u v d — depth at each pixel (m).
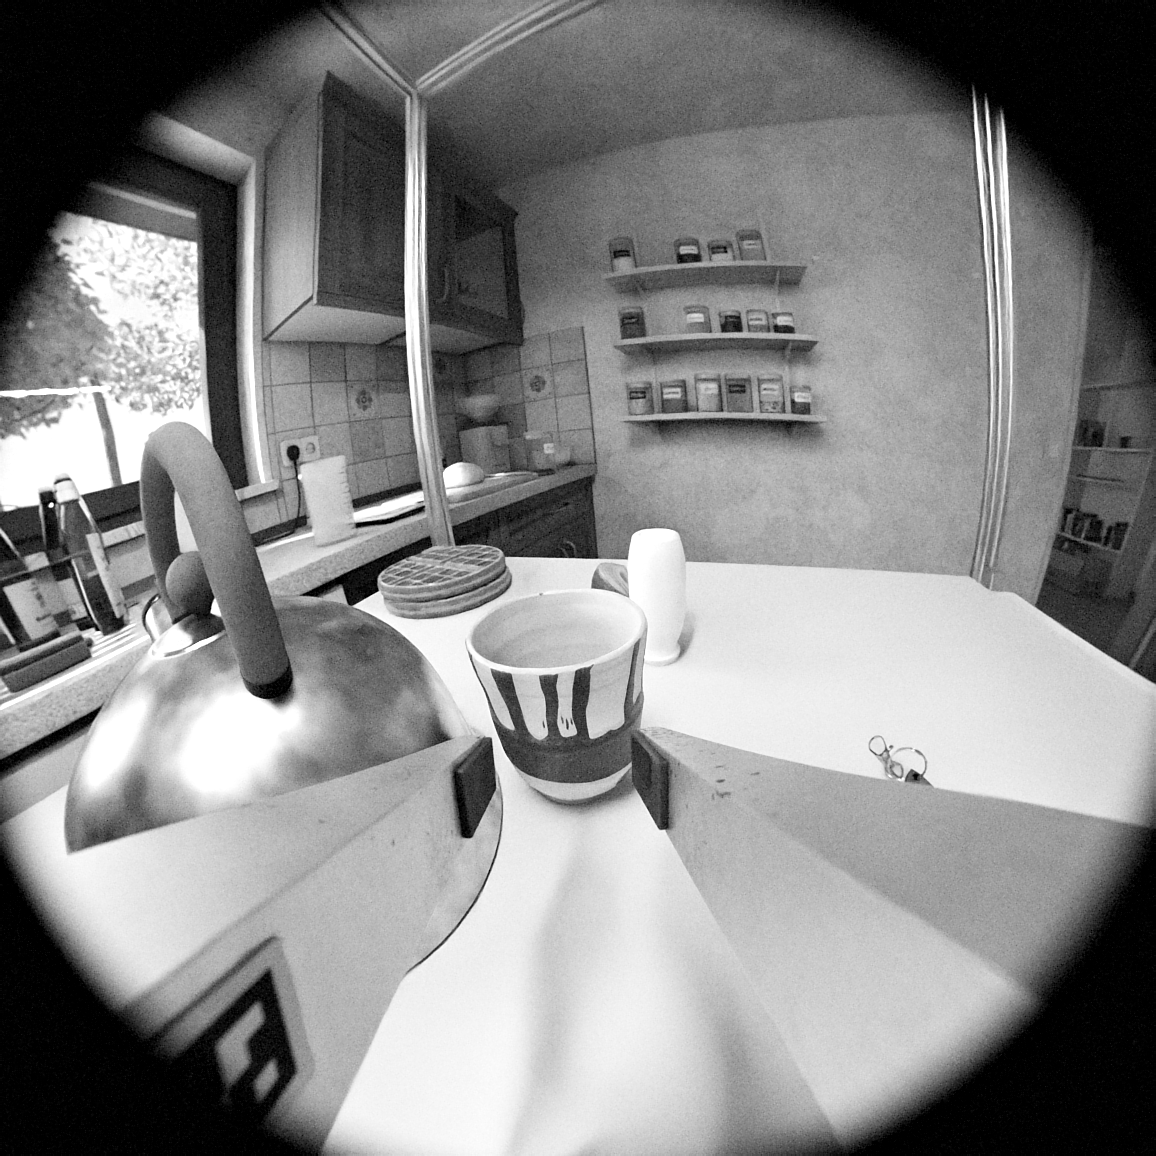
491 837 0.161
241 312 0.681
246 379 0.754
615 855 0.154
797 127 0.674
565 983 0.093
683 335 1.098
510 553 1.076
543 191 1.146
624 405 1.455
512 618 0.203
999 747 0.135
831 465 1.226
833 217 0.807
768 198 0.871
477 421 1.499
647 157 0.941
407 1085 0.052
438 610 0.430
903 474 1.103
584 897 0.133
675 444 1.440
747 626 0.349
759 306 1.100
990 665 0.204
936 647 0.251
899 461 1.094
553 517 1.316
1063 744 0.112
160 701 0.081
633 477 1.553
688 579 0.476
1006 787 0.110
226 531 0.086
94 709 0.187
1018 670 0.185
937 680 0.213
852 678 0.247
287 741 0.098
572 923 0.120
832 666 0.267
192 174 0.408
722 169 0.872
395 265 0.784
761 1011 0.070
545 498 1.249
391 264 0.770
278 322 0.672
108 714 0.074
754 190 0.874
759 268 0.917
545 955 0.105
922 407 0.971
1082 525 1.534
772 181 0.828
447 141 0.800
